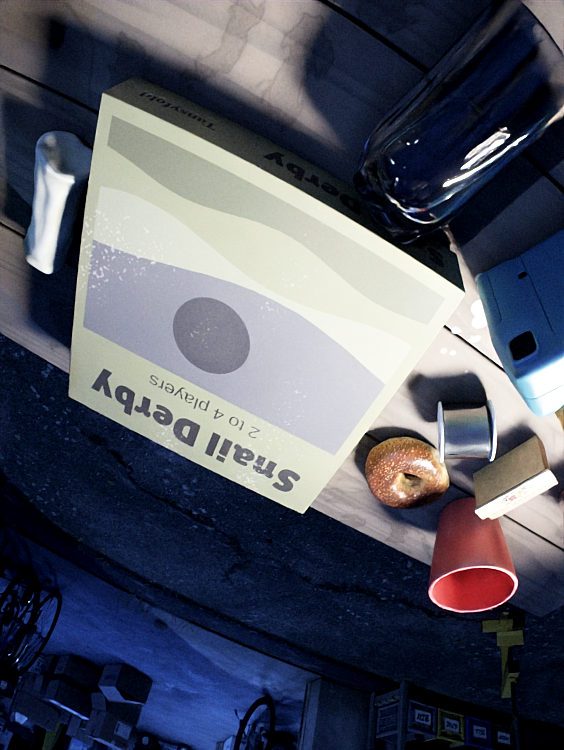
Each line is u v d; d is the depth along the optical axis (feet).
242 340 1.262
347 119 1.039
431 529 1.954
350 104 1.015
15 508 8.283
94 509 7.456
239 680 11.823
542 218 1.071
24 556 9.738
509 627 7.084
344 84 0.989
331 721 9.877
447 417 1.409
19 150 1.225
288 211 1.010
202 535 7.179
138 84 0.998
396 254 1.021
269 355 1.276
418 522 1.939
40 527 8.526
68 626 12.430
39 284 1.537
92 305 1.285
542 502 1.721
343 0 0.872
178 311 1.242
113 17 0.961
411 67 0.932
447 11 0.839
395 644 8.487
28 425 6.377
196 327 1.265
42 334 1.689
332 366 1.256
